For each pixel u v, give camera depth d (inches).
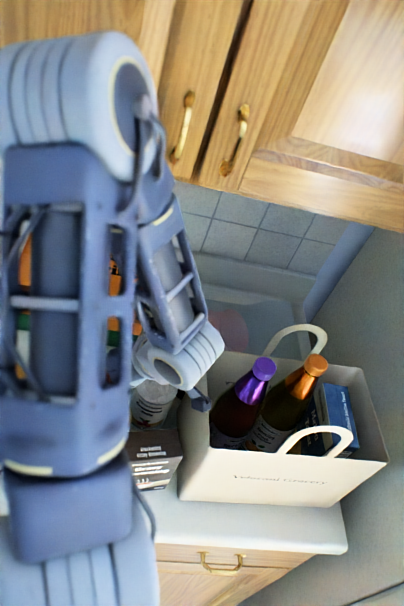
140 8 19.89
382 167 25.84
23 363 13.58
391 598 32.92
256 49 21.07
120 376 14.94
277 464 30.49
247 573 42.60
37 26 20.33
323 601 41.00
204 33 20.56
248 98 22.69
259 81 22.11
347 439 28.24
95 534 13.87
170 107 22.96
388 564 33.80
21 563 13.46
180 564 40.01
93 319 13.04
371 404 33.95
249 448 36.01
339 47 21.14
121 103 12.88
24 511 12.91
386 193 26.84
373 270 42.21
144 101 13.38
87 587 13.66
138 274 19.70
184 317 21.36
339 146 24.71
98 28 20.42
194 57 21.28
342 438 28.10
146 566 14.40
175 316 21.04
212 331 23.30
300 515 36.16
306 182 26.22
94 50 12.09
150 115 13.74
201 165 25.69
